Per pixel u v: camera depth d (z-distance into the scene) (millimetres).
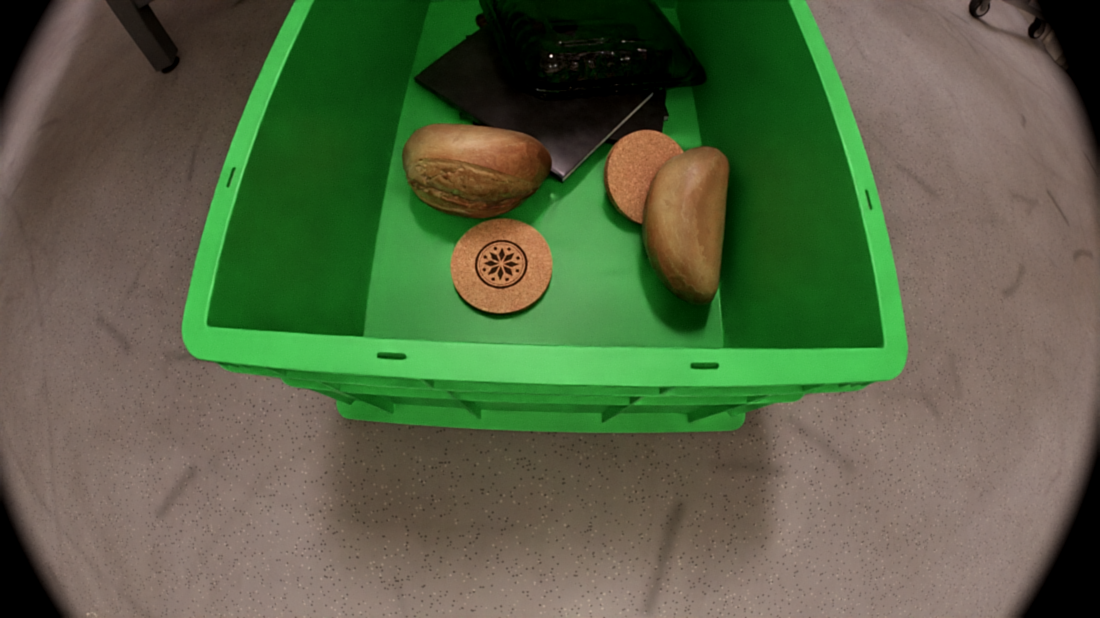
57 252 532
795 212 342
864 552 432
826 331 296
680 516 452
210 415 471
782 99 351
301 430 471
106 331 496
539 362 225
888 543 433
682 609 421
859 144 270
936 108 638
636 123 556
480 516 451
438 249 523
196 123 597
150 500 434
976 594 397
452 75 565
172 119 603
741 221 453
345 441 470
